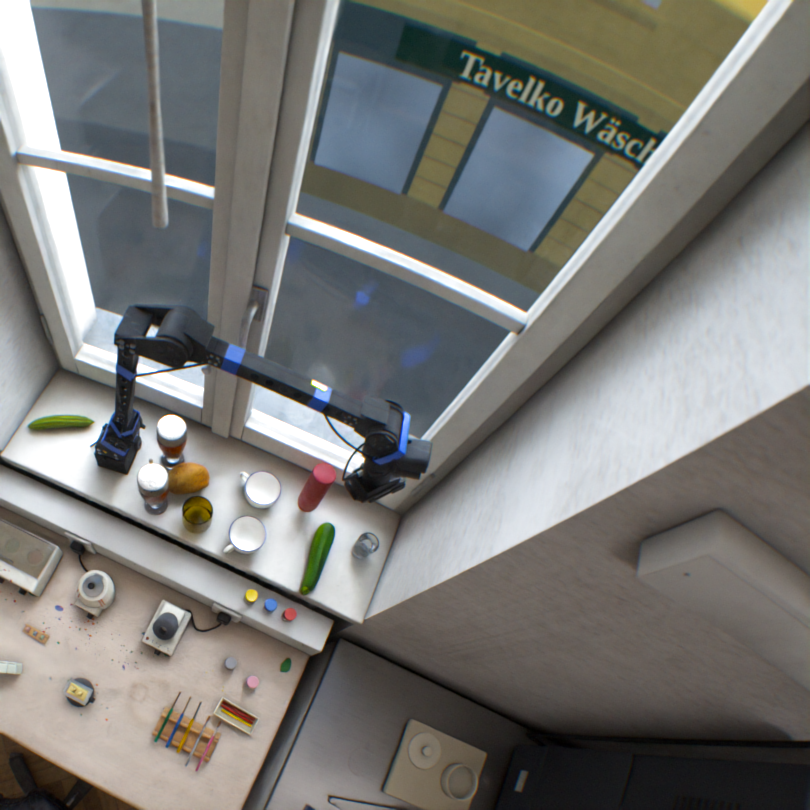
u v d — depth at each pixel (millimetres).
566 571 572
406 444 778
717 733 712
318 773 1232
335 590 1170
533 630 766
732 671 534
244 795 1203
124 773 1217
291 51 401
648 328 427
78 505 1287
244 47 415
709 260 341
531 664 897
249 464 1255
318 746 1250
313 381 752
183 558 1249
